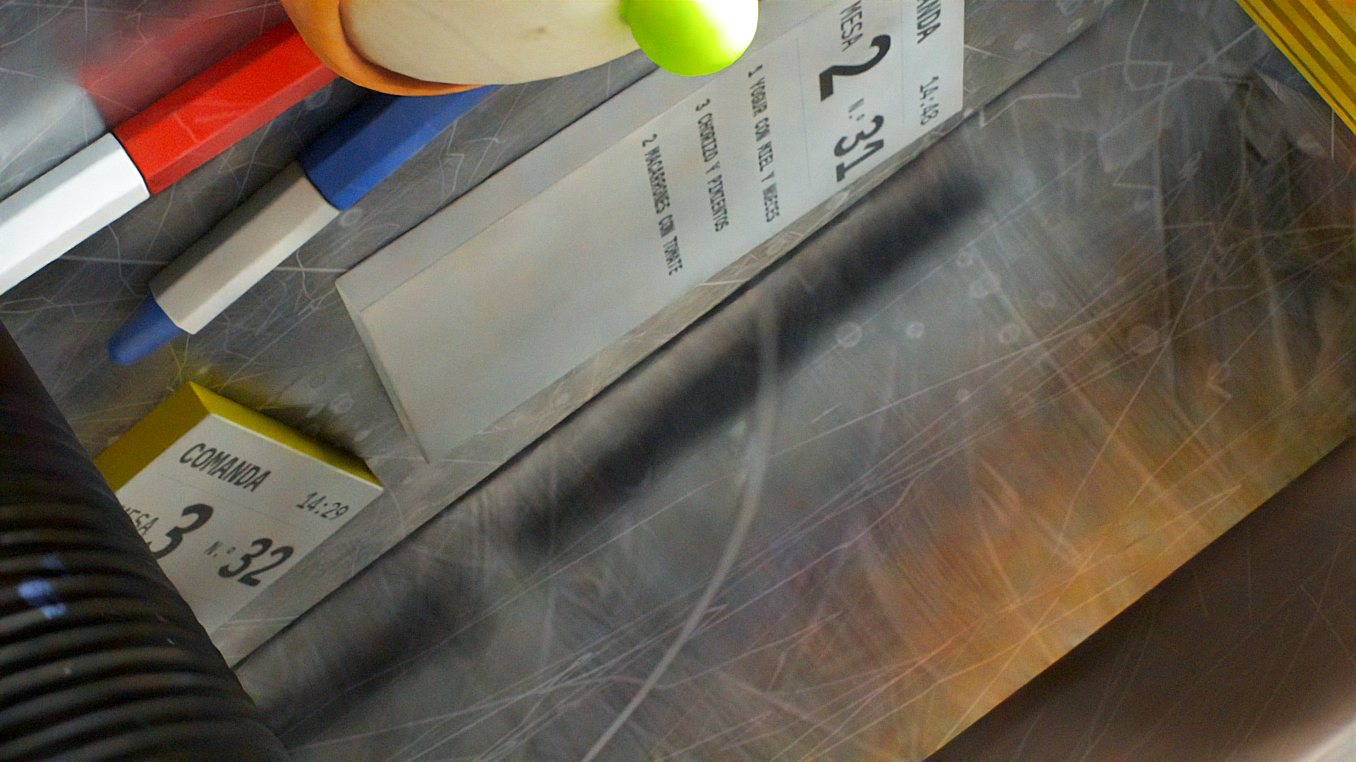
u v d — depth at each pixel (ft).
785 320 2.234
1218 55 2.229
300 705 2.221
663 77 1.852
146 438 1.805
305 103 1.627
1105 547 2.142
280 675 2.230
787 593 2.176
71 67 1.456
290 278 1.783
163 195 1.612
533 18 1.112
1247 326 2.168
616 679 2.182
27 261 1.506
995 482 2.170
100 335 1.695
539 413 2.198
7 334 1.227
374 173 1.661
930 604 2.154
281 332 1.834
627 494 2.219
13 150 1.483
